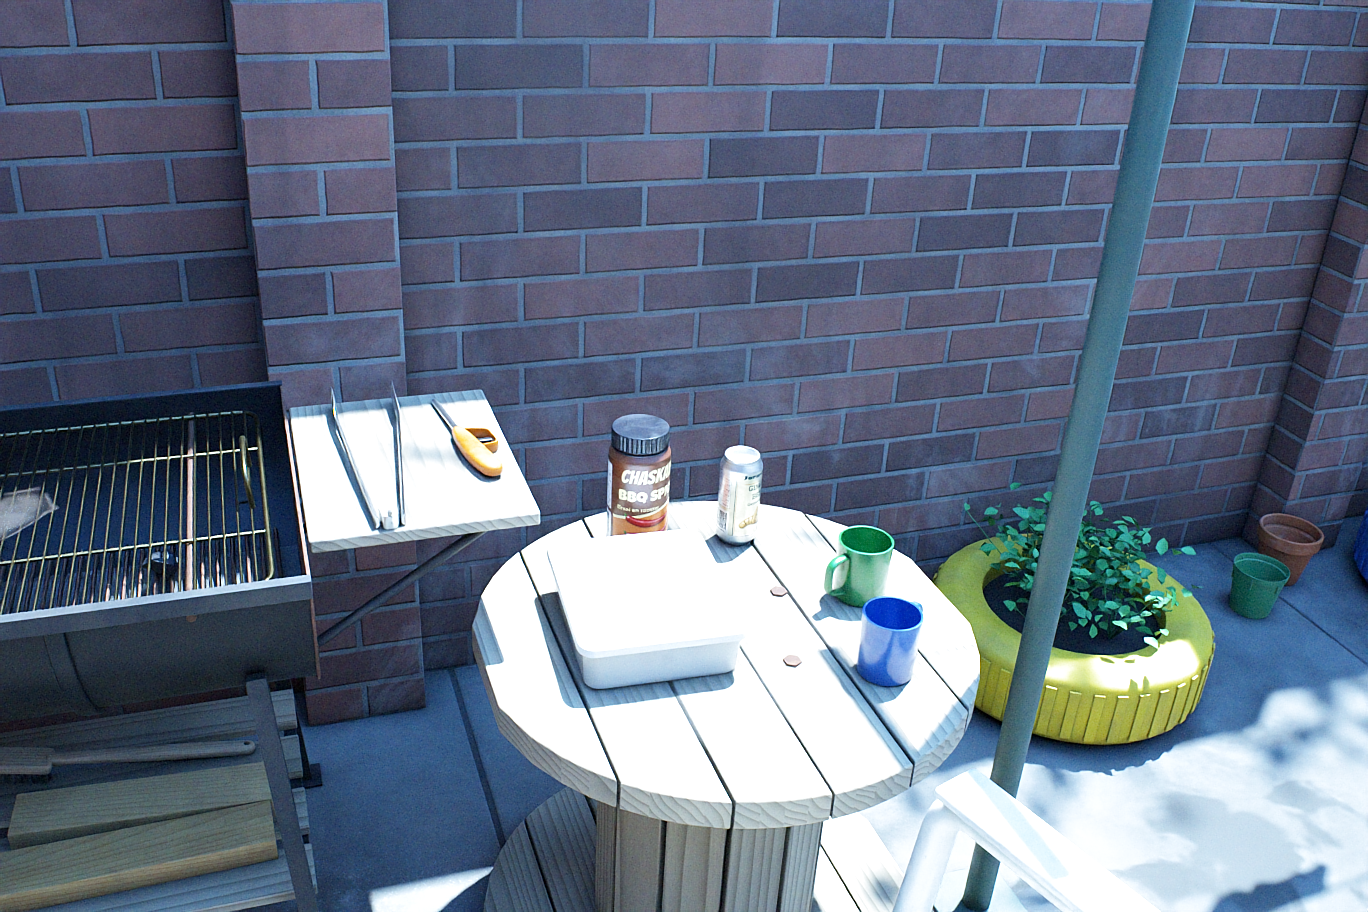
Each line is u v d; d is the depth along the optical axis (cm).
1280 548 300.8
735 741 154.7
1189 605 263.9
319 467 170.2
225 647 148.5
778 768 150.8
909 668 165.6
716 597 170.4
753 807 145.8
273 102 187.5
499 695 160.2
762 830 173.7
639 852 179.2
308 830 185.2
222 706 207.7
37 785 188.1
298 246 198.8
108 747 196.9
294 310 203.3
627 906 186.1
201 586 178.6
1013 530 264.6
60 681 142.5
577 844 212.6
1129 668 242.8
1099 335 160.1
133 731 200.7
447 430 182.2
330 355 208.9
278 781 161.0
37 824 176.0
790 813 147.0
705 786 147.5
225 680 155.7
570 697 160.7
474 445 173.7
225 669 152.4
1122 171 151.5
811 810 147.6
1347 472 313.8
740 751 153.2
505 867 206.7
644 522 187.9
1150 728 245.8
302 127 190.6
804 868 184.9
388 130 195.3
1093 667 242.5
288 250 198.5
